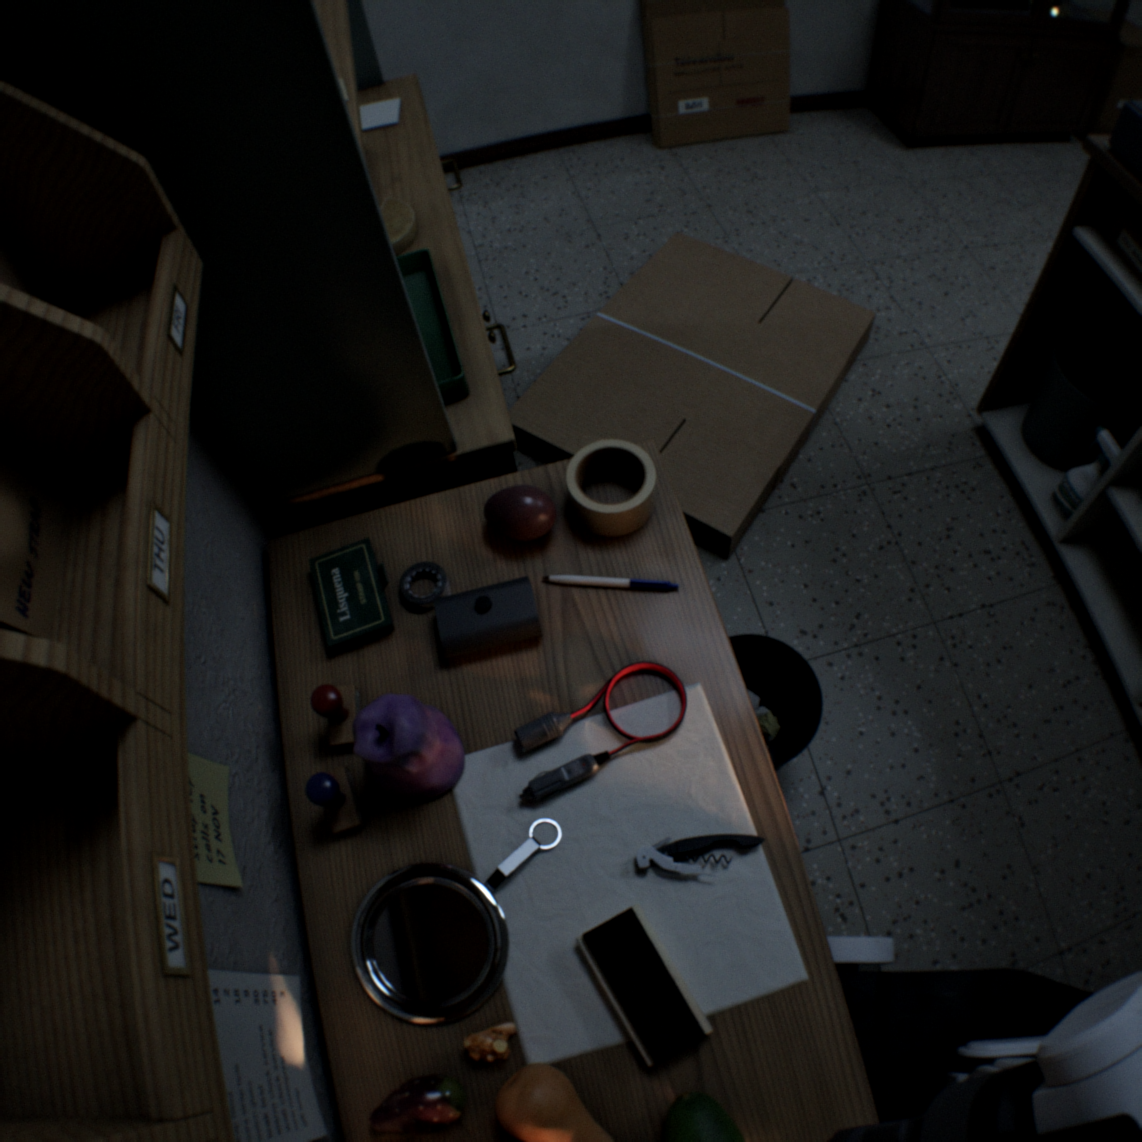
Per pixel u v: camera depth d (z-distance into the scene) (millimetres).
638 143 2617
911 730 1588
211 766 609
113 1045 274
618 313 2068
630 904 668
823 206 2367
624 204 2447
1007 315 2087
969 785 1518
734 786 705
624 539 833
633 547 827
